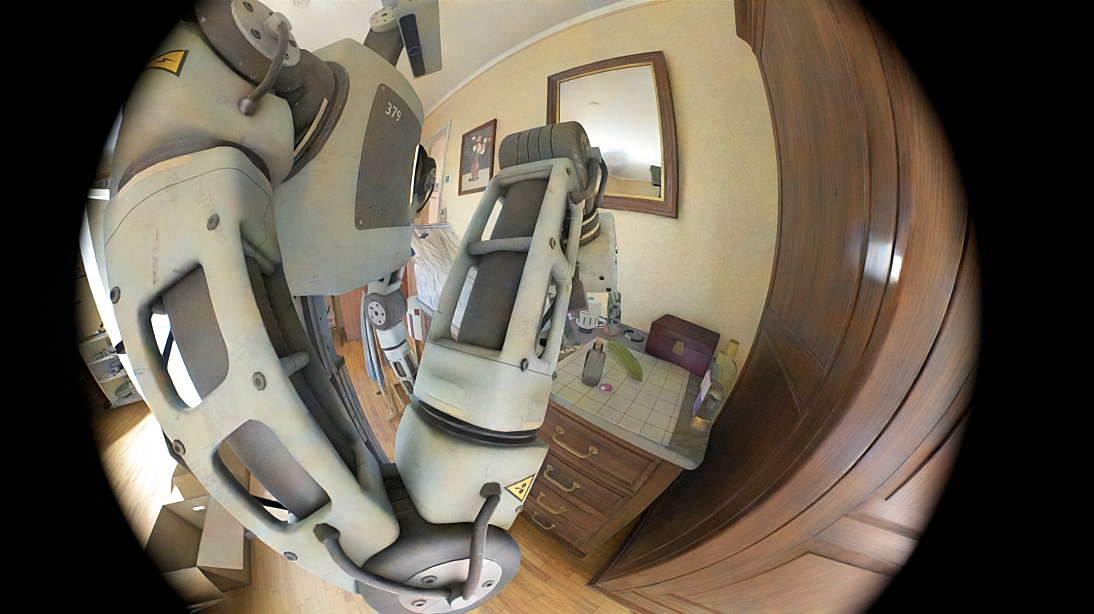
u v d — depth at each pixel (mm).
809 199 150
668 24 263
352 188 155
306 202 111
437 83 1153
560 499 533
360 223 179
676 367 520
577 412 407
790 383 174
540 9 432
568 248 158
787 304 259
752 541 87
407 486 80
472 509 77
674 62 359
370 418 1210
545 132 148
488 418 89
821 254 133
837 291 94
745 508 125
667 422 344
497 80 952
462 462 79
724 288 537
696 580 129
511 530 702
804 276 191
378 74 110
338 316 2144
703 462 435
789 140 168
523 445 103
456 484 75
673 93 433
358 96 106
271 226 59
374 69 101
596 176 158
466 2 352
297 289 155
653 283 715
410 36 123
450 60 868
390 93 141
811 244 163
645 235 698
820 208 121
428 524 65
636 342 663
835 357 82
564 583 430
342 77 72
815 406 95
